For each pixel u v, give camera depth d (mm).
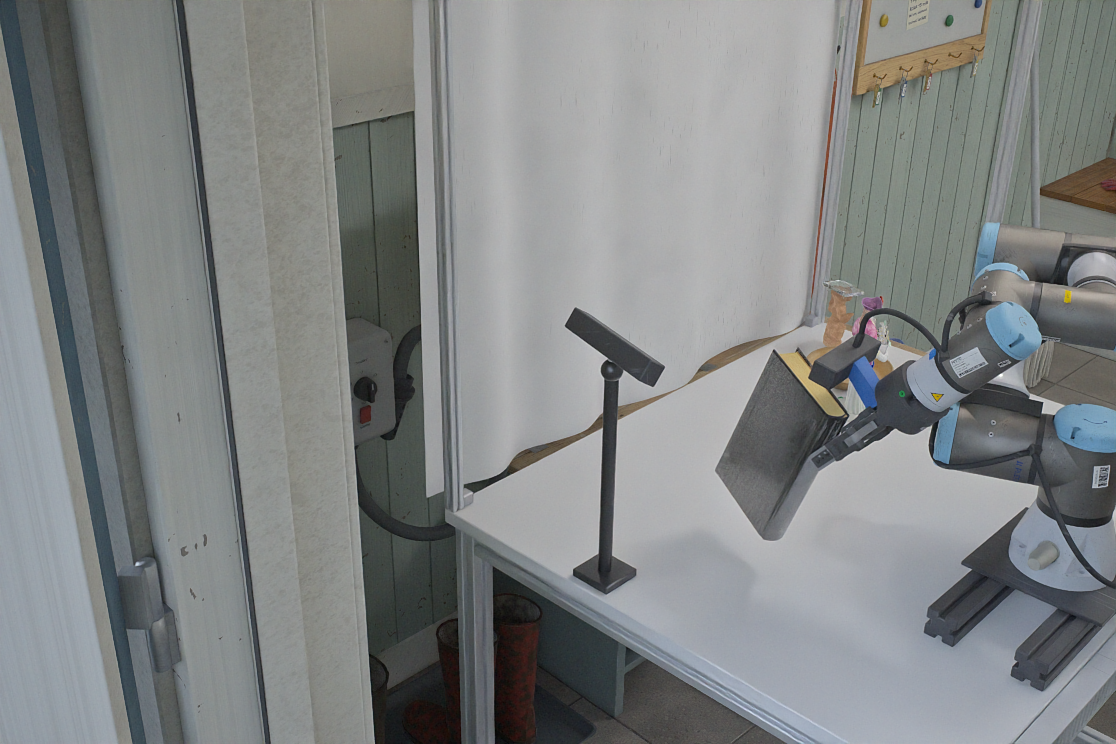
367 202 2160
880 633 1530
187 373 988
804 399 1520
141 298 938
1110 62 4134
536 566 1659
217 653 1107
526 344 1839
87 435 946
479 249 1677
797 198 2196
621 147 1843
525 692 2398
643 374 1408
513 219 1730
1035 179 3679
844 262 3359
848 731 1376
